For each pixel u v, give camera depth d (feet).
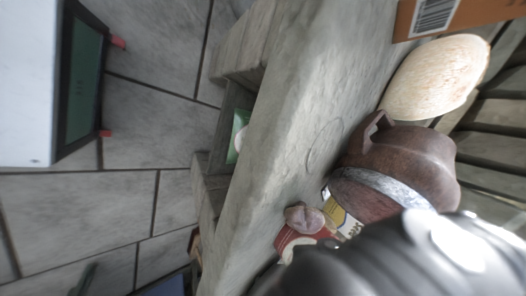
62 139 1.064
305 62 0.282
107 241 2.325
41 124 0.906
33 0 0.725
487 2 0.320
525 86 0.762
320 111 0.384
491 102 0.824
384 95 0.738
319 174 0.659
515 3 0.304
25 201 1.565
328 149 0.579
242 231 0.422
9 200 1.491
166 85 1.917
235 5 1.912
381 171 0.469
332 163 0.726
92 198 1.942
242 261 0.509
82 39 1.033
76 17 0.935
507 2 0.308
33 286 1.951
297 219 0.505
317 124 0.408
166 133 2.179
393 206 0.422
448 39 0.596
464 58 0.538
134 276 3.029
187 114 2.254
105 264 2.477
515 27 0.787
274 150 0.339
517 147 0.745
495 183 0.795
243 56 1.053
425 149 0.504
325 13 0.256
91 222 2.060
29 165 0.947
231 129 1.806
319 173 0.651
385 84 0.710
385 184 0.437
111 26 1.420
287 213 0.530
